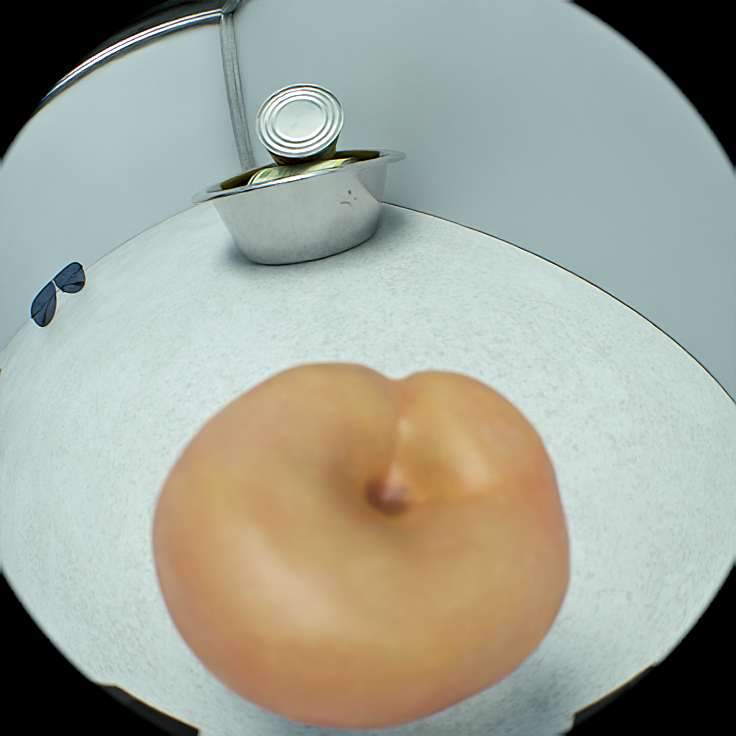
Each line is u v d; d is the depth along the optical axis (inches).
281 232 8.01
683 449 3.21
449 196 10.27
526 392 4.88
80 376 6.57
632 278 5.93
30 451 4.39
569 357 5.34
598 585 2.31
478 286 7.36
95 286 12.83
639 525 2.68
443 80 6.74
